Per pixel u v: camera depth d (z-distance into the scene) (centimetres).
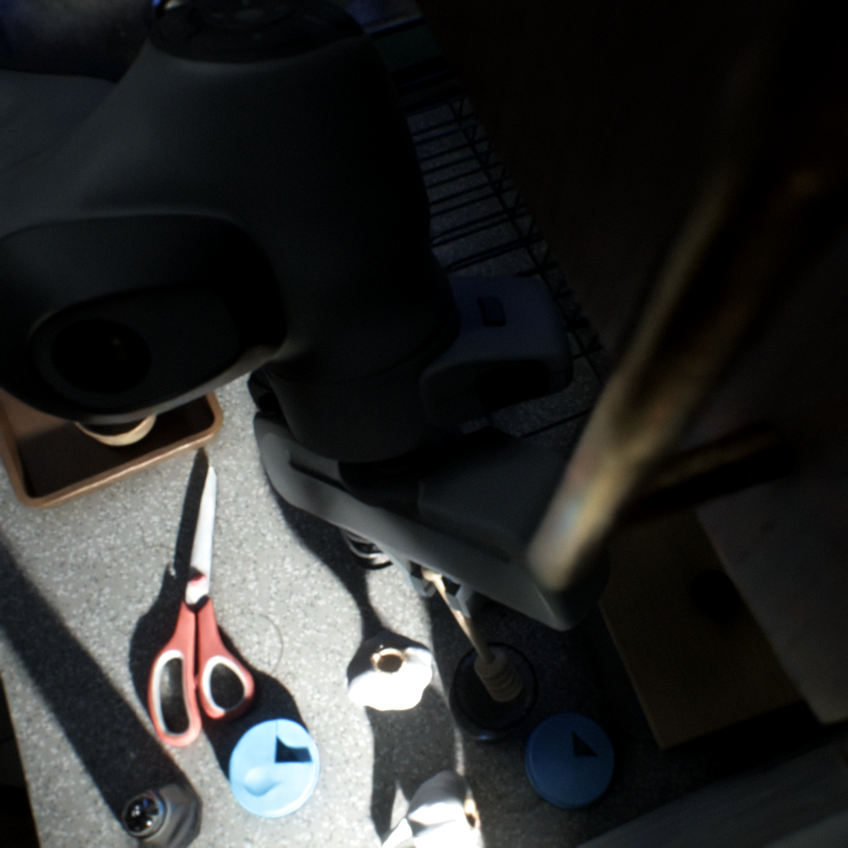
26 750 74.5
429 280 40.4
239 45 32.7
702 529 69.1
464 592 51.8
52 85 42.5
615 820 73.8
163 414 84.7
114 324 34.8
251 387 53.3
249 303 35.9
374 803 73.7
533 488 43.5
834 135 7.0
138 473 83.2
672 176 17.6
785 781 49.9
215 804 73.4
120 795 73.5
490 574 46.9
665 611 66.7
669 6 16.0
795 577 18.7
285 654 77.7
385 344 39.4
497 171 96.7
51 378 35.9
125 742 74.9
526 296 45.0
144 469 82.8
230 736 75.2
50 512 81.6
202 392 38.1
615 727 76.4
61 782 73.7
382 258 37.2
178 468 83.5
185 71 32.8
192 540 81.1
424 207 38.6
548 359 41.9
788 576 18.9
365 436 41.9
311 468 52.4
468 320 43.2
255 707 76.1
